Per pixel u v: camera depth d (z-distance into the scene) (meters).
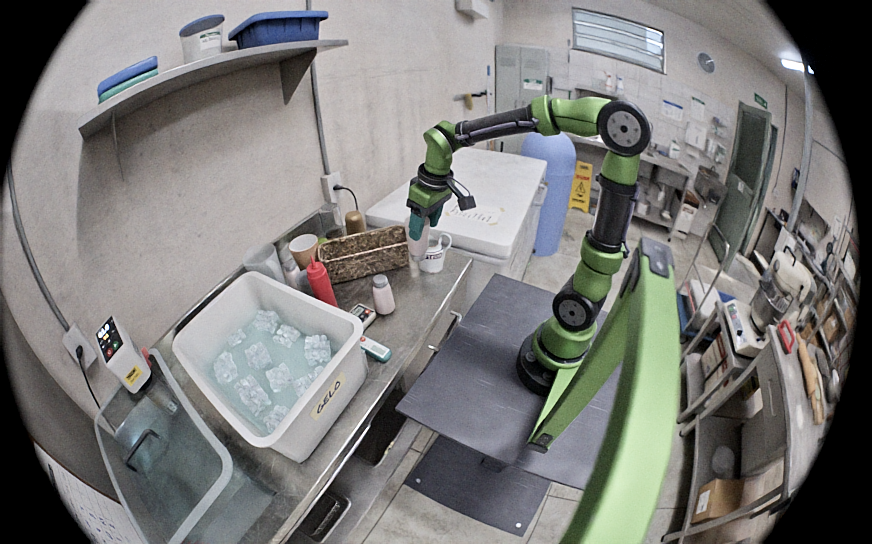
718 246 2.307
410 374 0.751
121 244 0.435
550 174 1.961
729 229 2.044
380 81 1.215
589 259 0.398
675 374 0.096
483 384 0.597
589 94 2.622
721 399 0.751
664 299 0.136
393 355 0.695
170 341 0.607
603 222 0.364
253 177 0.817
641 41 1.869
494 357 0.651
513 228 1.121
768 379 0.409
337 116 1.067
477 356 0.657
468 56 1.976
